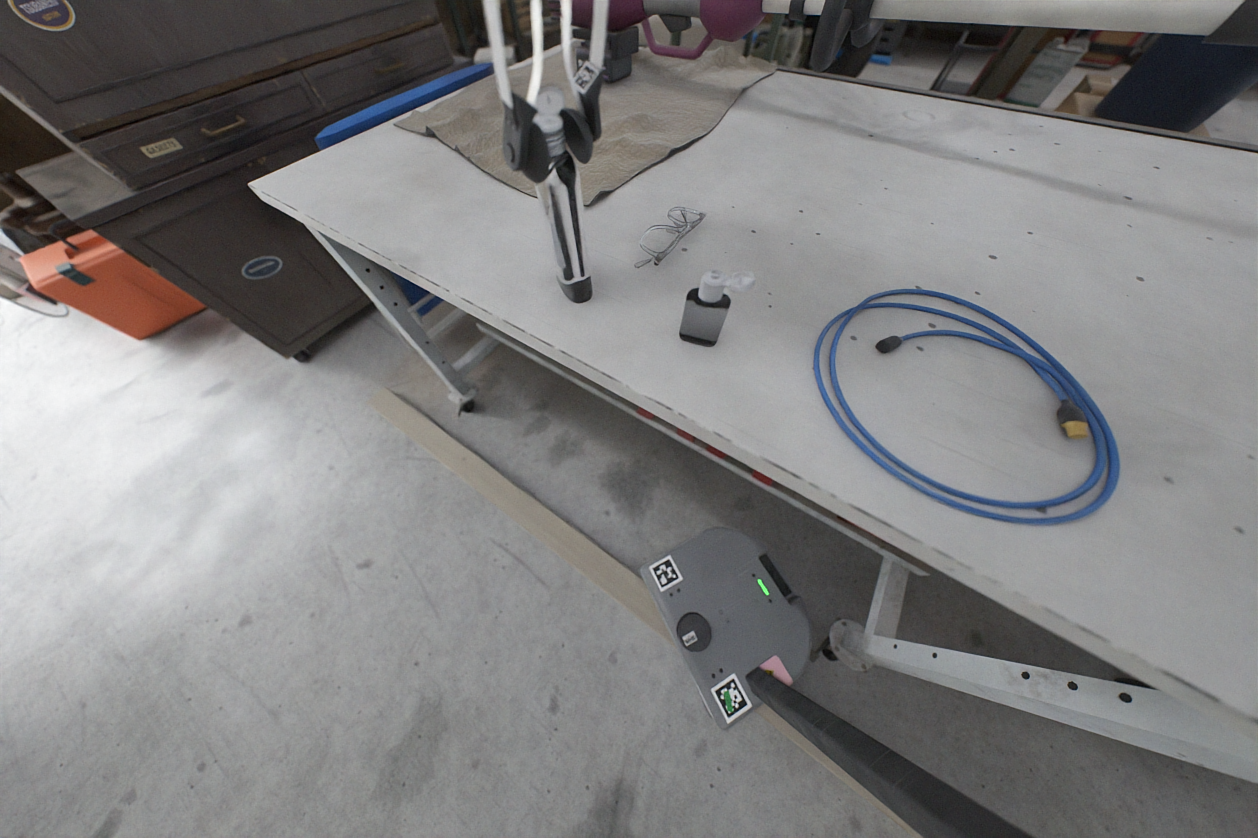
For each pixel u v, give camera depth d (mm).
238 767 755
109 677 844
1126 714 328
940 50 3018
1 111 1570
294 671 841
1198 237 420
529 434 1162
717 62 749
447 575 943
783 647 681
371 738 774
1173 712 303
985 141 558
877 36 2019
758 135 588
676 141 565
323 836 699
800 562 939
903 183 499
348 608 908
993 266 401
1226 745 272
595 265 419
